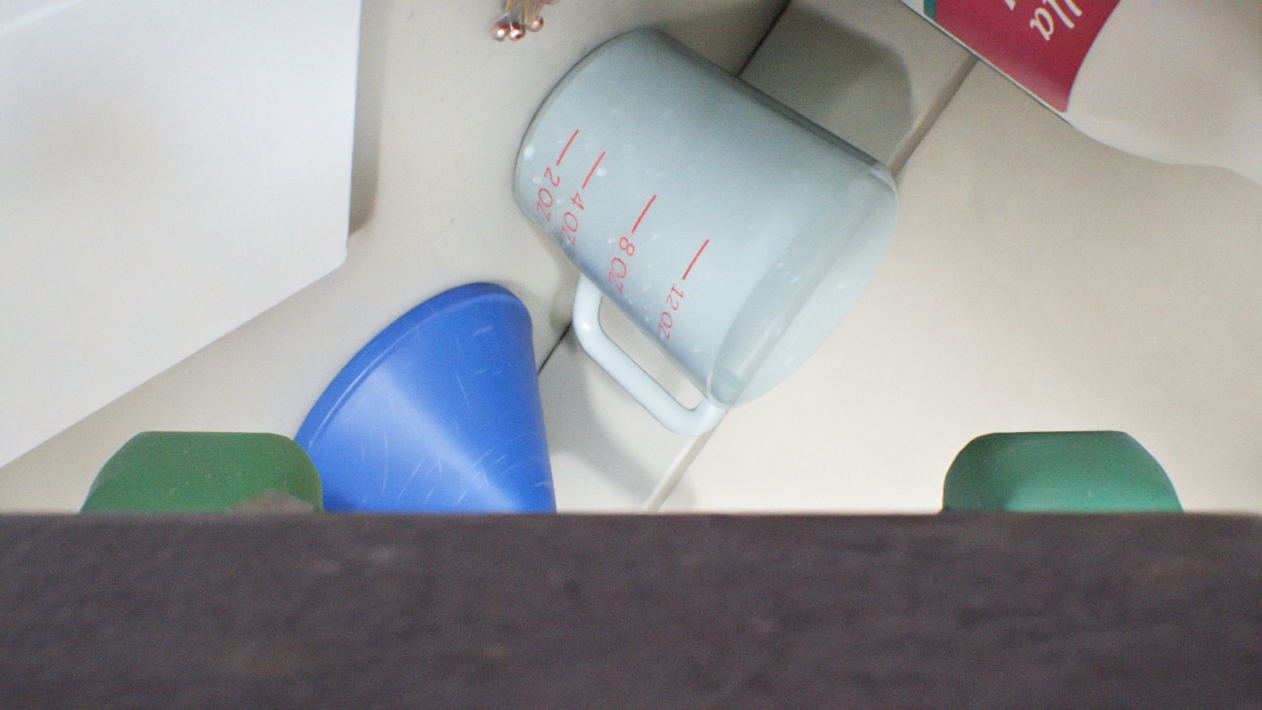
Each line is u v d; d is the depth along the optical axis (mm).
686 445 727
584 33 617
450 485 650
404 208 603
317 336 614
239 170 495
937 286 700
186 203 487
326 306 606
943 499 141
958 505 136
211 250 508
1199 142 551
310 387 631
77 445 552
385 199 591
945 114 699
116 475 132
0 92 413
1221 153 552
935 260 701
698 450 736
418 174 596
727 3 677
